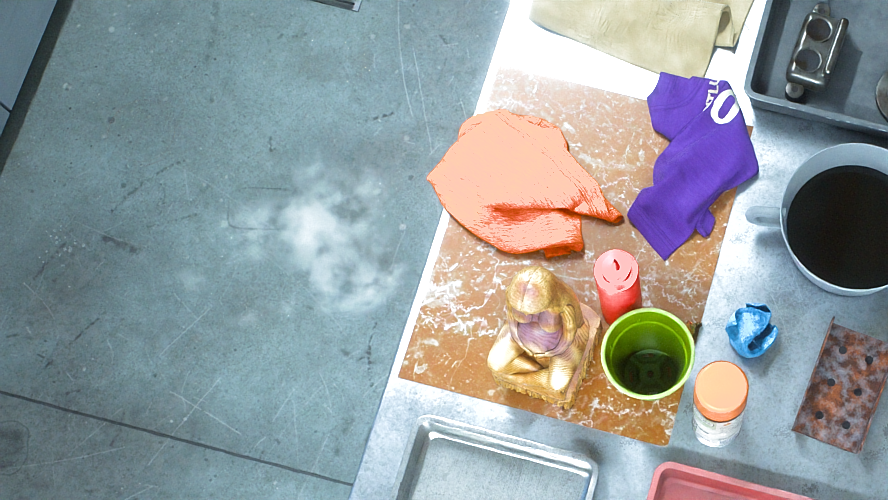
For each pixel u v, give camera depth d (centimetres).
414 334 154.5
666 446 151.9
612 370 145.1
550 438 152.0
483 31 260.7
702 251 157.5
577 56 163.4
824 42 160.7
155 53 258.4
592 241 157.6
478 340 154.5
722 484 147.8
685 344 145.3
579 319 144.0
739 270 157.2
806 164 154.0
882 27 164.6
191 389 242.7
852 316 156.1
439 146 254.8
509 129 158.7
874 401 153.4
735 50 164.0
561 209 157.3
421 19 261.1
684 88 161.4
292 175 252.9
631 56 163.3
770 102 157.5
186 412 241.7
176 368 243.6
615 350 146.9
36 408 241.4
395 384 153.2
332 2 261.2
